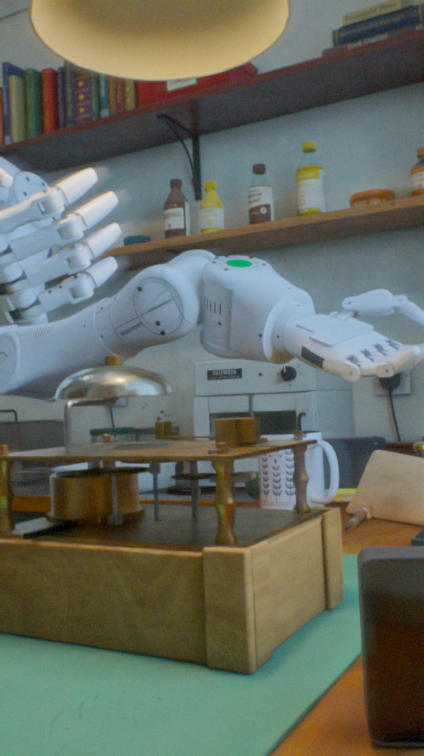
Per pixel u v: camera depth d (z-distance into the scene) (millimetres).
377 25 1568
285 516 474
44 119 2084
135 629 402
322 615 459
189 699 339
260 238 1772
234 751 287
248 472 456
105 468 481
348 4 1808
